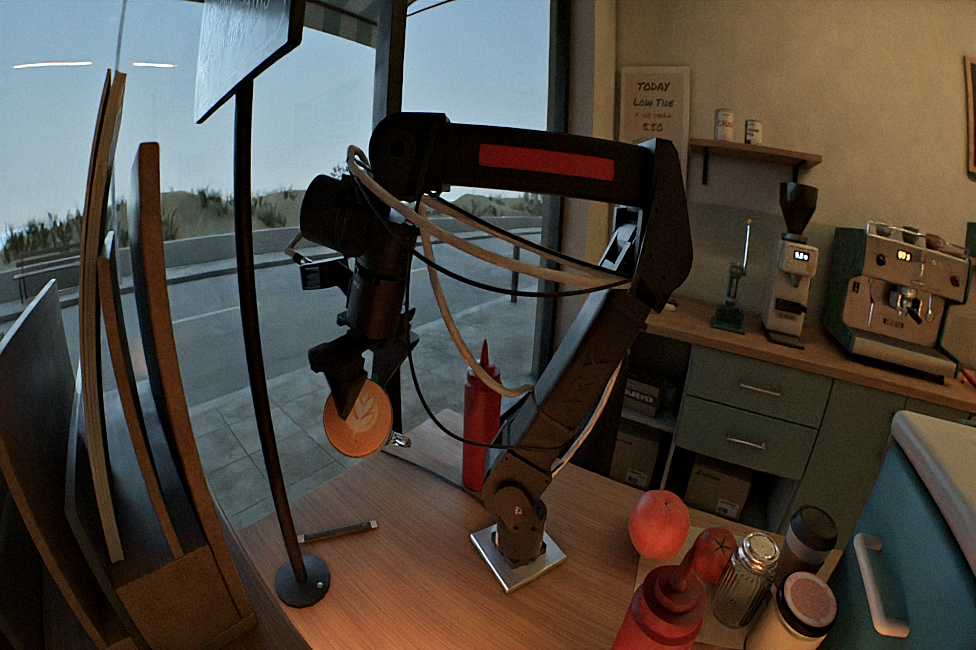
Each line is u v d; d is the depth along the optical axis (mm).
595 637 308
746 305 1611
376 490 514
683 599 177
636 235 303
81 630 85
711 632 286
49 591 90
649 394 1514
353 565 384
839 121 1168
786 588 232
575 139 297
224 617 149
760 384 1152
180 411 132
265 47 171
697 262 1742
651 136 1753
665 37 1621
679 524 370
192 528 149
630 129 1813
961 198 778
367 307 344
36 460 88
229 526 237
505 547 396
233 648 149
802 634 191
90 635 81
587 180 303
